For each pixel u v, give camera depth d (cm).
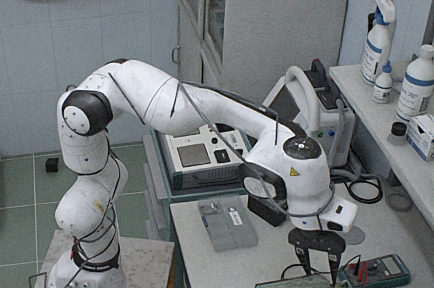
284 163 122.8
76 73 346.8
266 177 125.8
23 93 350.0
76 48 337.7
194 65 303.4
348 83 175.2
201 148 223.8
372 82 172.4
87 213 160.3
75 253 182.0
